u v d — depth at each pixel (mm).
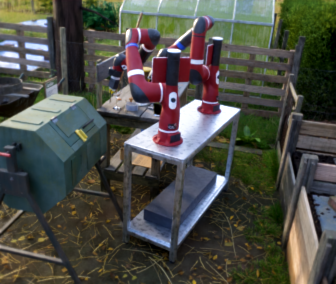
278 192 3547
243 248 2724
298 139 3383
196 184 3097
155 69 2233
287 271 2556
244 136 4675
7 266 2394
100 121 2441
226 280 2441
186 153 2284
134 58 2311
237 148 4384
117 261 2514
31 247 2597
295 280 2295
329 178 2530
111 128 4727
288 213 2734
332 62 4787
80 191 2854
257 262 2598
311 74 5295
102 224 2903
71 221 2908
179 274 2463
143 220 2748
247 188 3576
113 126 4697
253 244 2801
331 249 1703
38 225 2831
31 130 1896
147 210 2705
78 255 2560
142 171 3212
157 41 2439
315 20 5342
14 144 1934
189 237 2831
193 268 2505
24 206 2116
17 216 2571
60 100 2358
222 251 2707
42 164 1966
